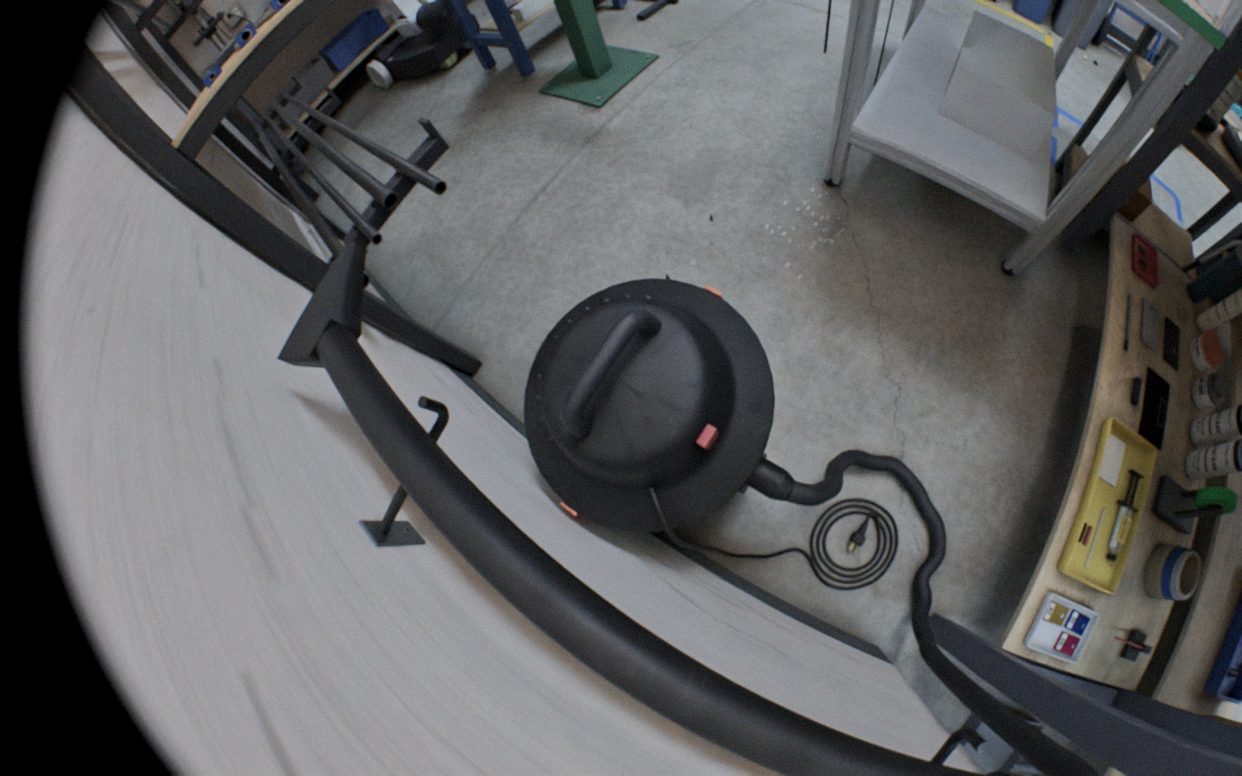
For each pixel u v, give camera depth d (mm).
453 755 89
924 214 1017
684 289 577
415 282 1074
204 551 66
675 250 1026
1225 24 161
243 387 173
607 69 1318
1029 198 748
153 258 120
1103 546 492
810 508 794
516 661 182
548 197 1130
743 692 142
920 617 616
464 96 1416
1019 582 680
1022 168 779
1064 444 775
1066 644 436
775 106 1194
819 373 891
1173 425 544
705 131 1171
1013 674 358
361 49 1460
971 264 956
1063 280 921
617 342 393
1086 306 889
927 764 118
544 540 390
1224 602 353
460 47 1632
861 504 787
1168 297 643
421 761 75
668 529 446
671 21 1452
